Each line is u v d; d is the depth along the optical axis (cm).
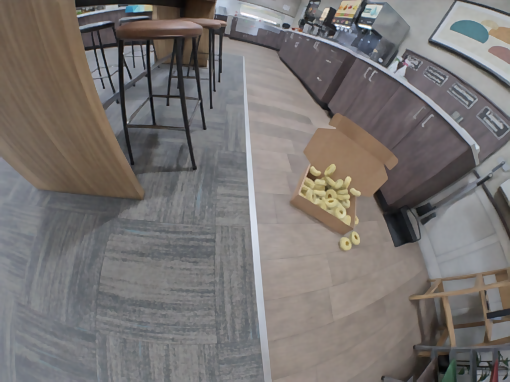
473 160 53.3
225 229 69.0
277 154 107.0
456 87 62.5
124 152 72.8
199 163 84.2
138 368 28.1
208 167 84.5
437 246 88.6
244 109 129.2
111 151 36.3
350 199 97.8
